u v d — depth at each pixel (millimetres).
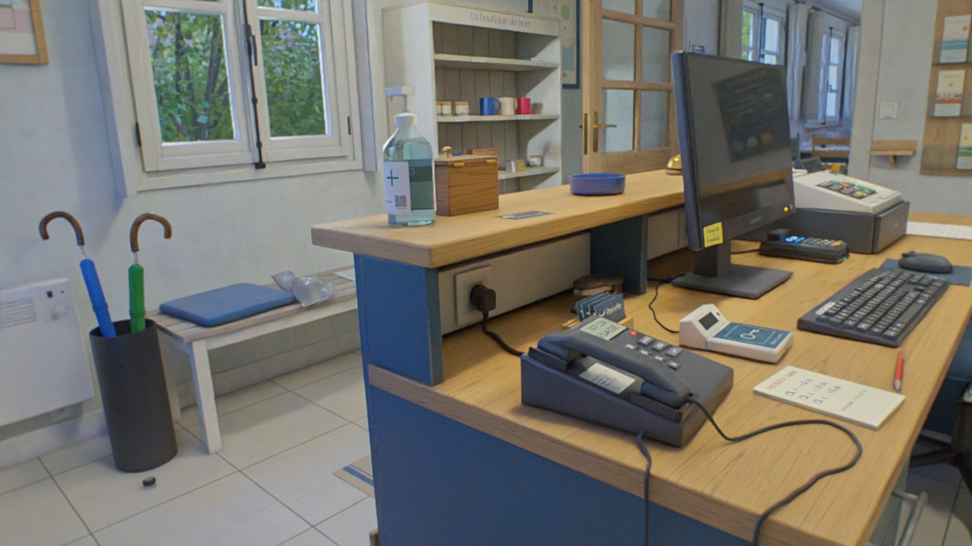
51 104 2050
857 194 1507
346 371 2858
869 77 3147
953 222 1852
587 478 659
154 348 2033
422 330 800
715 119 1075
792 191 1368
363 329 892
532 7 3728
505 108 3350
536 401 734
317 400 2562
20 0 1935
